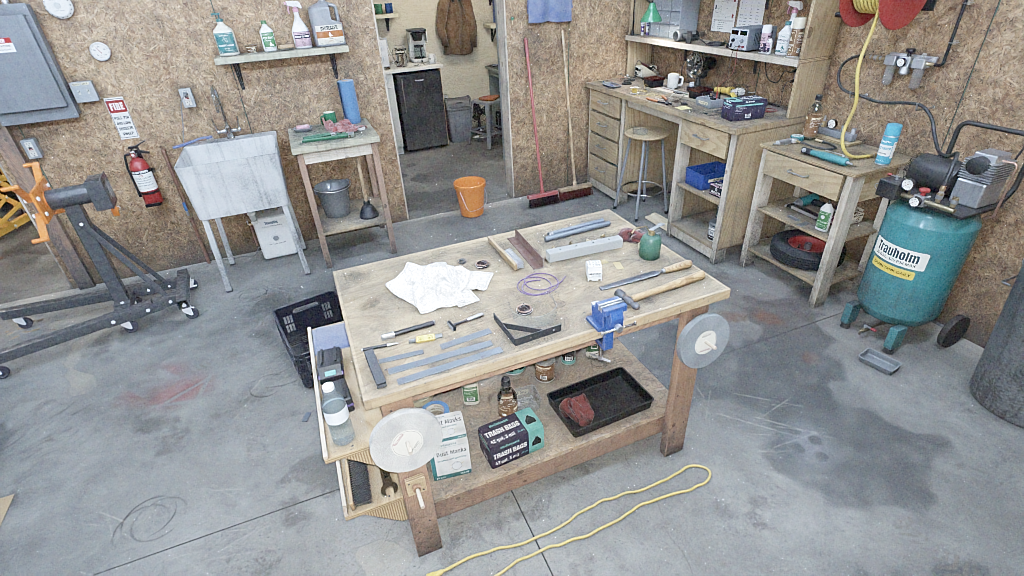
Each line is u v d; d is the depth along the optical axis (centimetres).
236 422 239.3
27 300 345.3
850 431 216.6
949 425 216.6
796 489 194.6
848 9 249.3
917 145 261.9
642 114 396.0
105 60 303.2
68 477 217.0
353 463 168.8
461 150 583.5
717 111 323.2
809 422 221.8
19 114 294.1
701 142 319.1
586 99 435.8
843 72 287.9
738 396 237.0
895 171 263.6
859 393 234.8
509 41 388.8
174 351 288.5
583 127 447.2
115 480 214.5
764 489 195.3
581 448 191.8
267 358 278.8
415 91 552.0
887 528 179.7
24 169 311.0
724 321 173.9
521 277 182.0
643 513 189.4
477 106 623.1
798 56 292.6
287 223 369.6
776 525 182.8
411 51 568.8
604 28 412.4
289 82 346.3
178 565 181.5
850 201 258.8
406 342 153.3
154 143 333.4
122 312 298.2
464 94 627.7
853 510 186.1
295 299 328.9
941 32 240.9
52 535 194.1
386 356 148.2
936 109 250.3
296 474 212.3
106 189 278.8
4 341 305.5
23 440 236.5
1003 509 183.5
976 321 256.3
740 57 318.4
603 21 409.4
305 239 400.5
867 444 210.5
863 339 266.9
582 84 427.9
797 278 319.8
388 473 168.3
